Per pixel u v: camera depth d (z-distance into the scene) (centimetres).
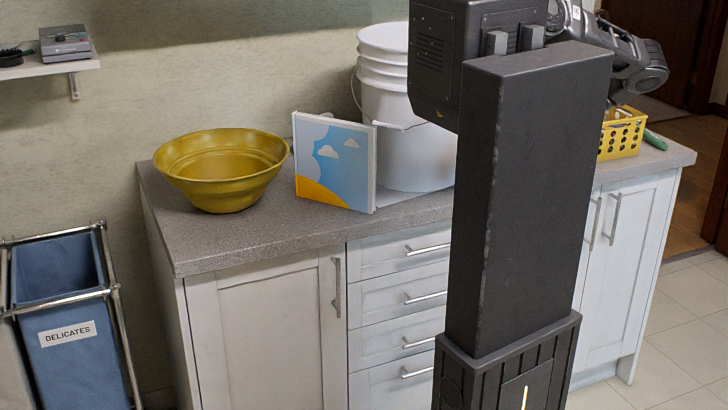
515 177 101.9
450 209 169.5
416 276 179.8
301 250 156.7
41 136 180.5
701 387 242.3
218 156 177.0
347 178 163.4
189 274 147.6
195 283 153.7
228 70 193.7
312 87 206.4
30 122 177.8
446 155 171.5
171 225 159.8
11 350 163.5
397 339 187.9
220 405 171.5
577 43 107.8
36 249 185.2
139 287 211.1
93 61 152.4
